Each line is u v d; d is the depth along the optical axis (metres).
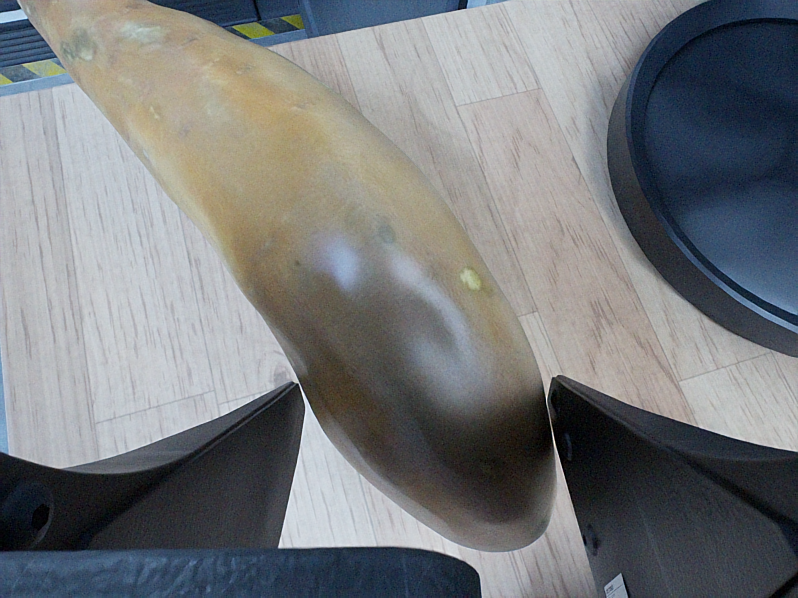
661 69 0.266
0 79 1.287
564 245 0.246
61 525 0.057
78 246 0.232
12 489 0.051
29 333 0.219
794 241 0.236
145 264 0.232
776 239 0.235
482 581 0.200
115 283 0.228
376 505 0.206
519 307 0.235
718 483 0.070
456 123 0.264
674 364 0.231
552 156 0.261
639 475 0.093
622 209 0.249
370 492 0.207
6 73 1.294
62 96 0.256
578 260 0.244
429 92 0.269
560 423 0.139
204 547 0.089
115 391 0.214
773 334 0.223
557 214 0.251
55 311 0.223
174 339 0.222
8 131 0.248
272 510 0.124
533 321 0.234
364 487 0.208
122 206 0.240
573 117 0.270
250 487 0.110
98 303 0.225
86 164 0.245
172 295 0.228
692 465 0.077
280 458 0.130
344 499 0.206
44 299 0.224
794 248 0.234
